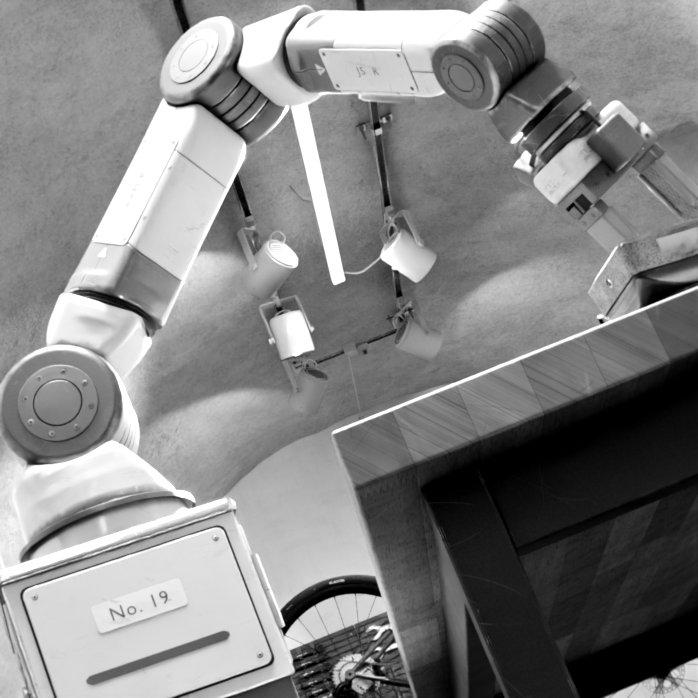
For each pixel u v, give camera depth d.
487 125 5.786
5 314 5.309
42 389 1.424
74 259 5.388
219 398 7.351
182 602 1.321
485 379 0.985
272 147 5.543
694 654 2.259
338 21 1.456
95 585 1.317
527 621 0.985
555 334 7.983
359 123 5.585
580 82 5.538
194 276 6.110
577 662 2.269
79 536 1.363
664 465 1.016
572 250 6.945
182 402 7.085
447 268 7.033
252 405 7.706
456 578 1.013
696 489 1.401
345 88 1.453
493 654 0.981
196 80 1.518
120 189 1.529
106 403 1.421
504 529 1.005
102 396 1.423
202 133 1.513
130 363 1.514
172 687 1.292
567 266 7.103
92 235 5.349
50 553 1.374
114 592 1.317
